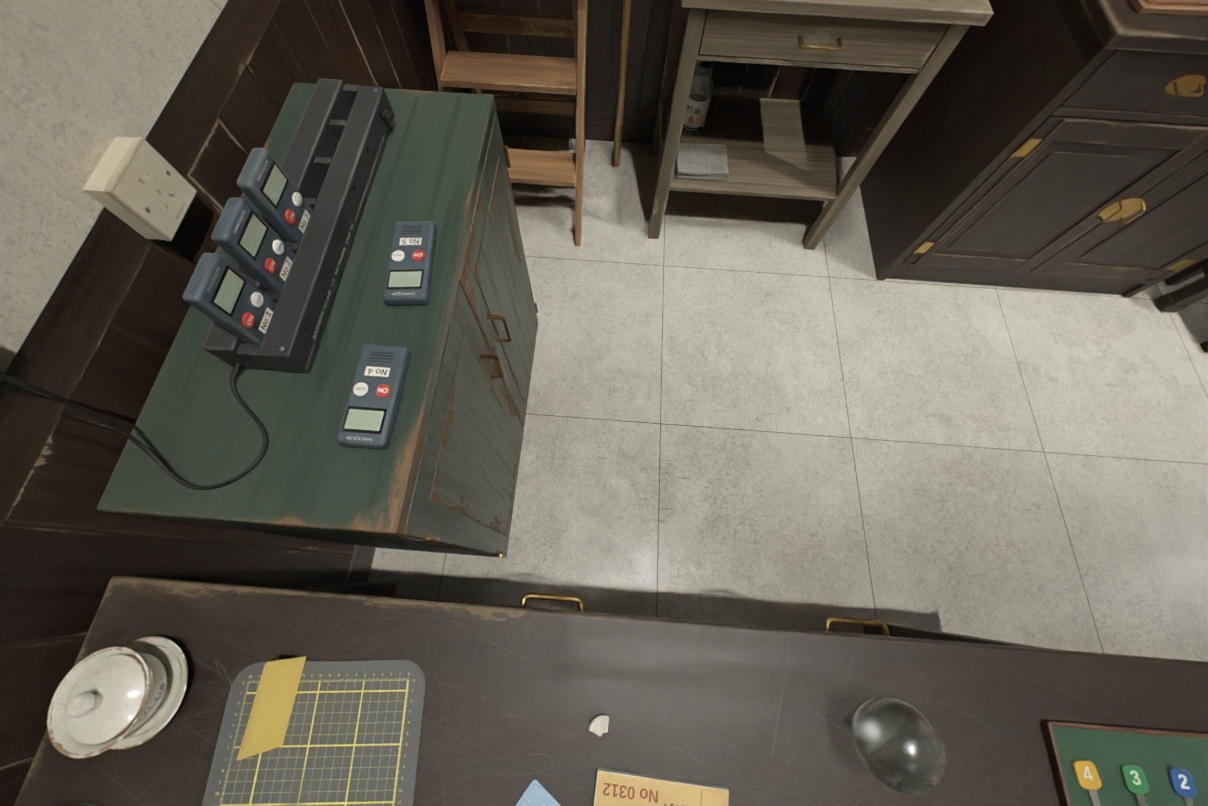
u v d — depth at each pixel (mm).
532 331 1398
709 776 507
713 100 1669
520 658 546
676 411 1490
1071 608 1290
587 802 497
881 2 998
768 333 1601
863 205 1814
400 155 746
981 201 1319
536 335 1499
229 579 791
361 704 525
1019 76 1141
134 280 597
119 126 565
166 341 646
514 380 1178
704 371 1544
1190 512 1393
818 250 1736
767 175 1538
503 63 1385
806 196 1509
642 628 560
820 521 1368
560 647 551
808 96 1697
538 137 1933
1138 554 1346
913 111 1546
